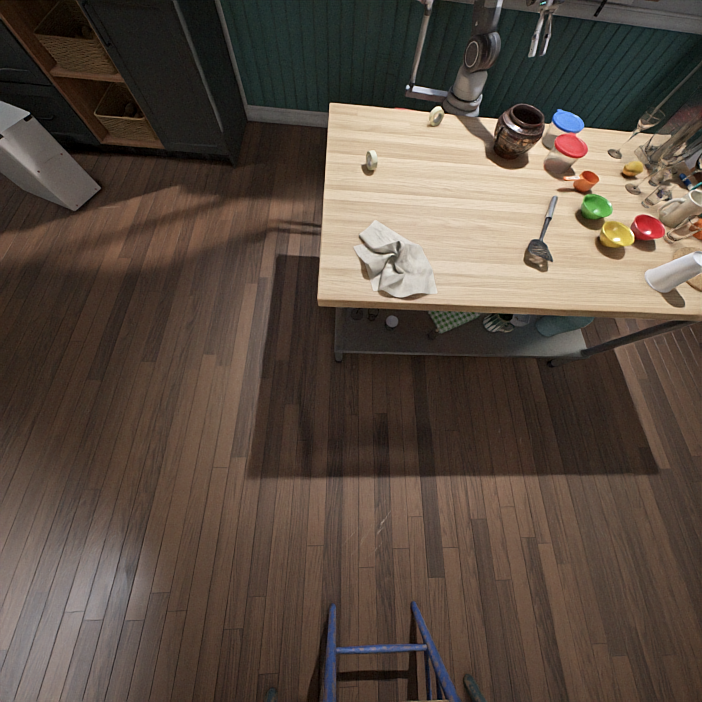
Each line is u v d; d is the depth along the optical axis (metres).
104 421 1.328
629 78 1.961
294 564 1.187
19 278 1.560
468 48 0.943
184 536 1.190
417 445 1.411
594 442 1.495
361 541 1.238
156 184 1.897
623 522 1.360
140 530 1.185
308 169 2.076
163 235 1.749
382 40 1.774
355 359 1.553
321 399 1.455
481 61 0.935
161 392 1.400
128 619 1.079
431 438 1.430
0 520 1.157
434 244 0.810
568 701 1.101
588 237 0.875
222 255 1.731
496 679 1.106
